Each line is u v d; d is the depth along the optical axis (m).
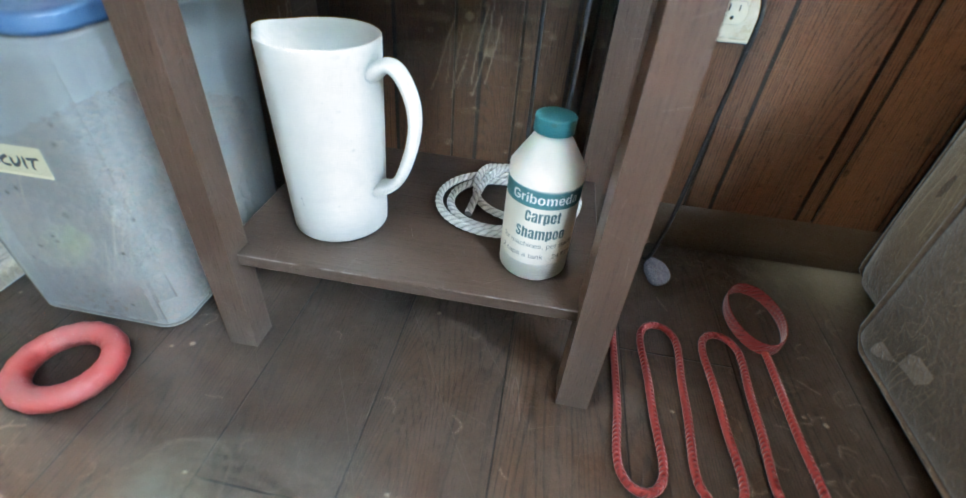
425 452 0.532
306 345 0.641
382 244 0.585
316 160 0.511
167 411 0.555
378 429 0.551
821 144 0.714
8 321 0.647
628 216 0.415
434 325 0.681
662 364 0.647
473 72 0.746
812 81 0.666
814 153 0.724
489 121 0.789
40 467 0.498
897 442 0.572
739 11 0.627
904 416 0.493
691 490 0.514
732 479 0.526
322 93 0.465
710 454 0.548
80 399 0.546
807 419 0.591
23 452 0.509
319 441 0.536
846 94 0.668
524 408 0.583
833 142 0.709
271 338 0.648
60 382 0.578
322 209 0.551
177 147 0.461
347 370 0.613
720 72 0.681
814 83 0.667
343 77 0.464
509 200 0.509
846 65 0.647
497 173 0.704
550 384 0.612
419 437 0.546
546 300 0.523
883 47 0.627
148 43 0.401
